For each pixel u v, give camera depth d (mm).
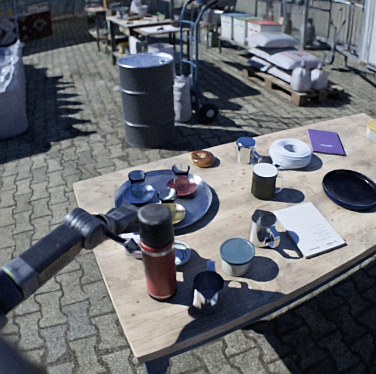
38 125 3487
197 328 770
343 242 966
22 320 1581
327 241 974
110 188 1227
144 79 2639
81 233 662
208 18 5722
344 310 1615
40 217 2270
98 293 1761
